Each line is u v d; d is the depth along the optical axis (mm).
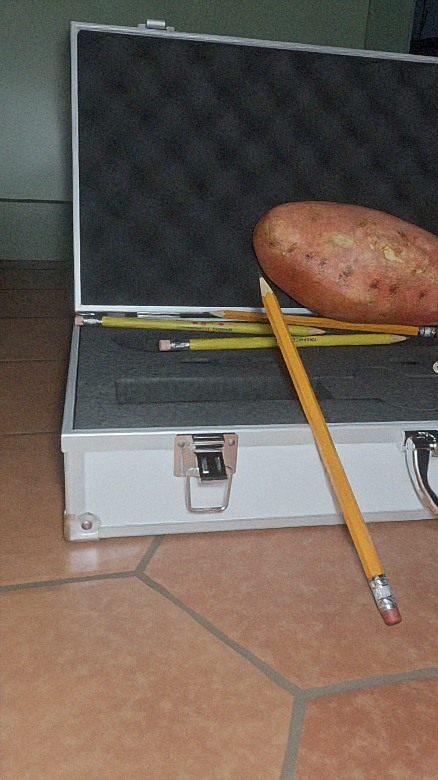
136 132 493
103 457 287
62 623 247
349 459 312
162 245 502
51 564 282
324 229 448
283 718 210
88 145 484
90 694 215
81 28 476
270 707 214
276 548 304
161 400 362
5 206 1034
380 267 440
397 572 291
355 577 286
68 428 285
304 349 434
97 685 219
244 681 225
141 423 296
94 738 199
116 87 496
